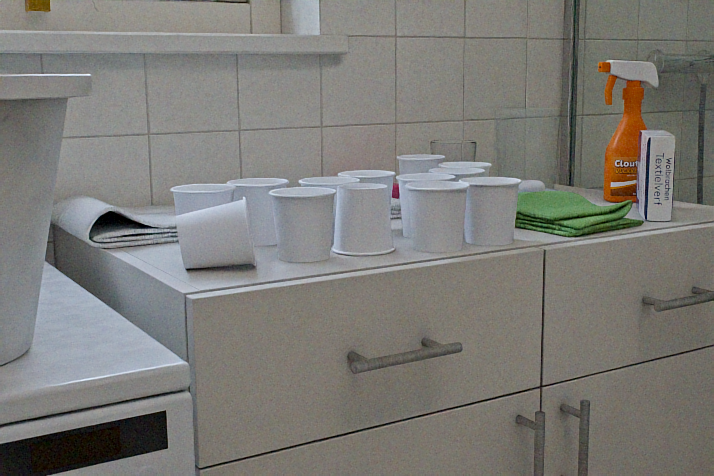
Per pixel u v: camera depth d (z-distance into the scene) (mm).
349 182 1131
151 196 1417
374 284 988
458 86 1688
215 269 1002
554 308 1132
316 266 1013
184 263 984
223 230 976
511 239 1135
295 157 1535
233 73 1456
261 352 929
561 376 1155
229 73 1453
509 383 1111
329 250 1056
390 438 1029
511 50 1740
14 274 751
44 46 1274
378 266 1013
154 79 1392
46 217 778
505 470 1128
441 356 1050
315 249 1034
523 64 1760
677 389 1277
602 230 1210
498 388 1103
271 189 1123
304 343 953
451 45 1666
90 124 1352
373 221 1067
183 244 973
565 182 1833
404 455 1043
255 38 1435
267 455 950
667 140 1266
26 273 765
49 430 720
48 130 741
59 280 1094
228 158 1473
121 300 1081
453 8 1657
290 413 957
